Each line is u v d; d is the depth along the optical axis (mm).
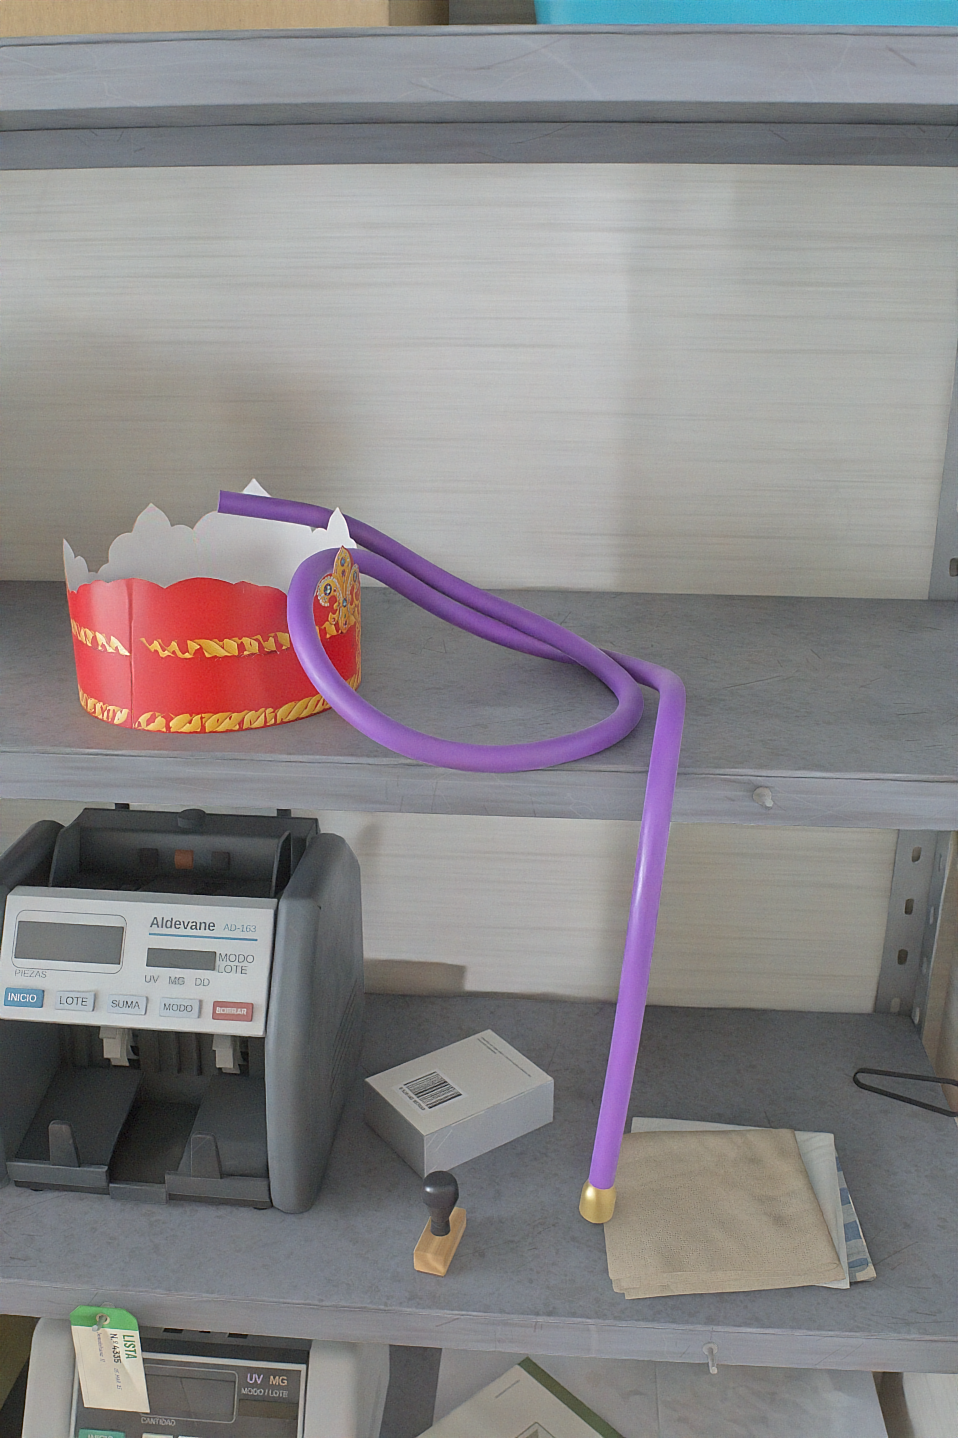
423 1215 885
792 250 929
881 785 658
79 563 776
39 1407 1003
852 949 1122
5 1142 880
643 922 635
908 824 664
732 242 931
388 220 945
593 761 670
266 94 568
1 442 1026
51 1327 1023
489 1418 1155
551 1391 1184
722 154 895
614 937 1136
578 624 922
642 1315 799
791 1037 1091
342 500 1020
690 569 1017
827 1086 1025
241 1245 856
